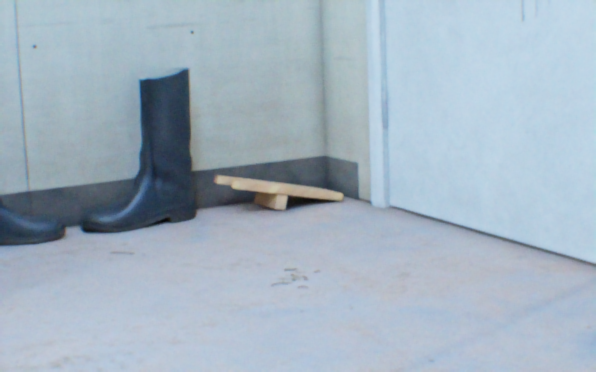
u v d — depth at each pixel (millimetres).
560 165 1954
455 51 2212
